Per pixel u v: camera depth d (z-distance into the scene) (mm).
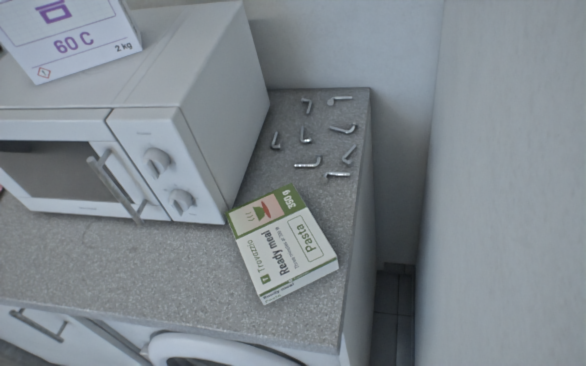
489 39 347
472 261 387
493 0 337
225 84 708
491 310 303
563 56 185
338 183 771
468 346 389
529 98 232
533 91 225
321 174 795
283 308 622
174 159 613
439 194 731
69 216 842
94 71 678
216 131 681
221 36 687
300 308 617
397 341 1425
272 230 673
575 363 162
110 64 685
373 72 926
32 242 811
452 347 493
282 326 603
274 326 605
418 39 843
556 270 183
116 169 667
